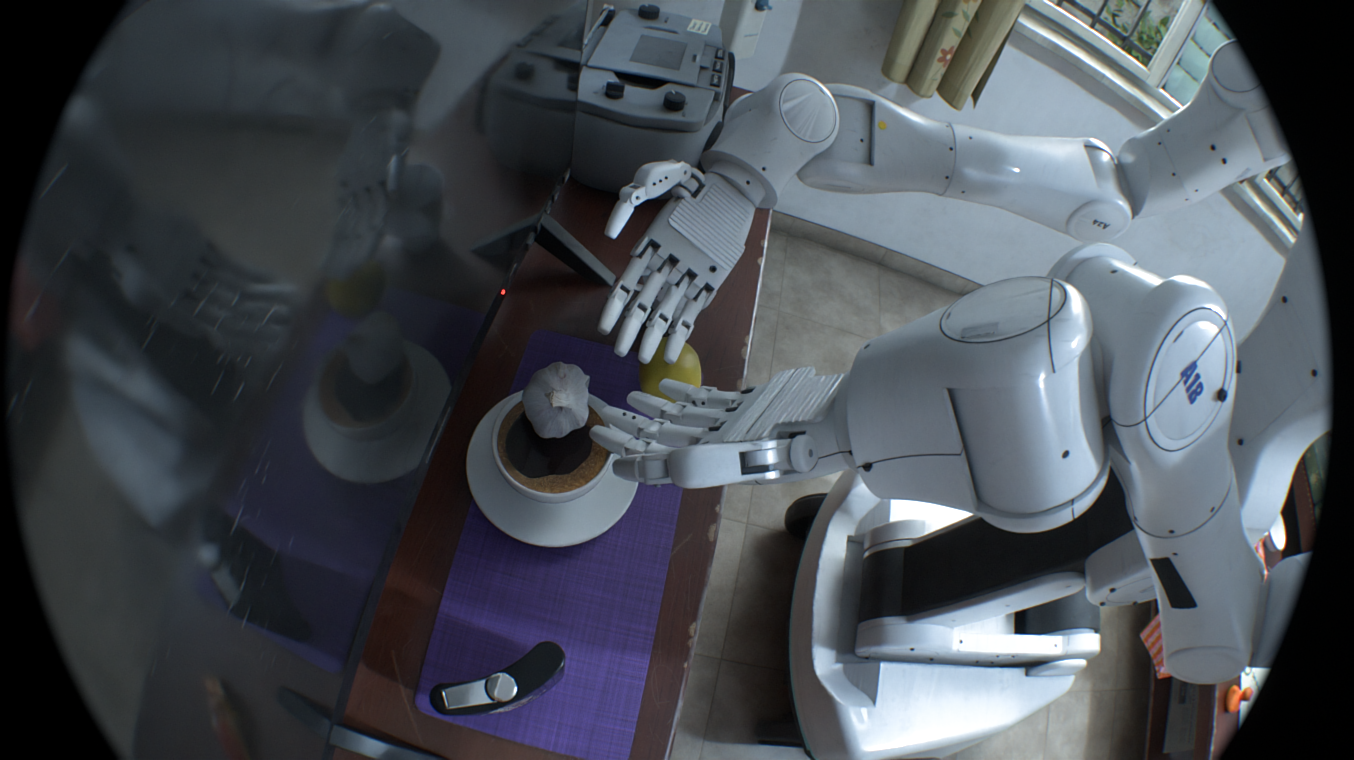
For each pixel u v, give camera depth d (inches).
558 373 18.75
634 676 18.05
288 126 6.84
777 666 44.77
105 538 4.60
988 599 25.19
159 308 5.28
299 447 9.85
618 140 25.82
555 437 19.72
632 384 23.69
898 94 51.61
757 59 52.50
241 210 6.47
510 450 19.20
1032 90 45.81
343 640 13.23
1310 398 9.30
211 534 7.19
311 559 11.00
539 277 25.80
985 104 49.19
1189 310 6.57
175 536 6.21
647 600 19.47
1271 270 47.02
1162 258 55.05
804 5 46.31
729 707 42.49
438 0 9.45
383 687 16.29
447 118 12.23
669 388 16.35
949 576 28.12
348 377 11.38
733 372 24.89
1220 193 43.75
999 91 47.39
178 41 3.93
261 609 8.95
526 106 17.31
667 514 21.20
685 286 19.94
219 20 4.42
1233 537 8.62
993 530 26.44
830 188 22.41
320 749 11.86
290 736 10.14
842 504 38.11
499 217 18.56
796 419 11.79
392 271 12.17
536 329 24.39
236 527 7.94
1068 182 18.90
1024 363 7.60
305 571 10.76
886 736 29.17
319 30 6.50
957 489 9.65
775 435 11.93
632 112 25.10
